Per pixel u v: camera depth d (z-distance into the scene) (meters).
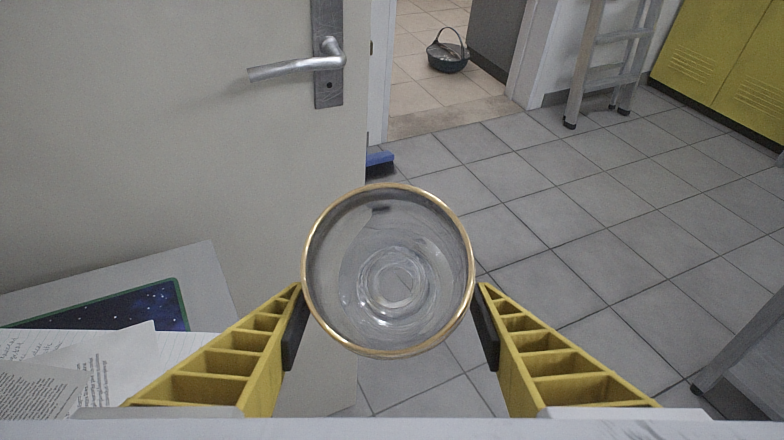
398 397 1.361
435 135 2.410
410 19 3.590
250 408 0.089
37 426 0.061
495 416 1.340
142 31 0.530
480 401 1.369
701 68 2.670
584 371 0.102
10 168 0.562
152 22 0.529
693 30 2.656
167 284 0.519
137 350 0.457
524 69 2.593
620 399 0.093
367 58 0.669
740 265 1.860
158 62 0.557
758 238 1.987
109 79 0.546
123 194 0.641
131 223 0.673
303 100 0.667
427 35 3.381
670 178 2.267
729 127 2.660
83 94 0.545
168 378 0.095
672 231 1.983
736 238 1.977
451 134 2.428
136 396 0.088
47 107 0.538
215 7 0.546
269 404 0.103
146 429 0.060
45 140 0.558
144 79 0.562
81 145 0.579
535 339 0.113
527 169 2.244
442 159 2.257
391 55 2.040
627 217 2.030
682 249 1.905
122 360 0.449
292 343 0.117
